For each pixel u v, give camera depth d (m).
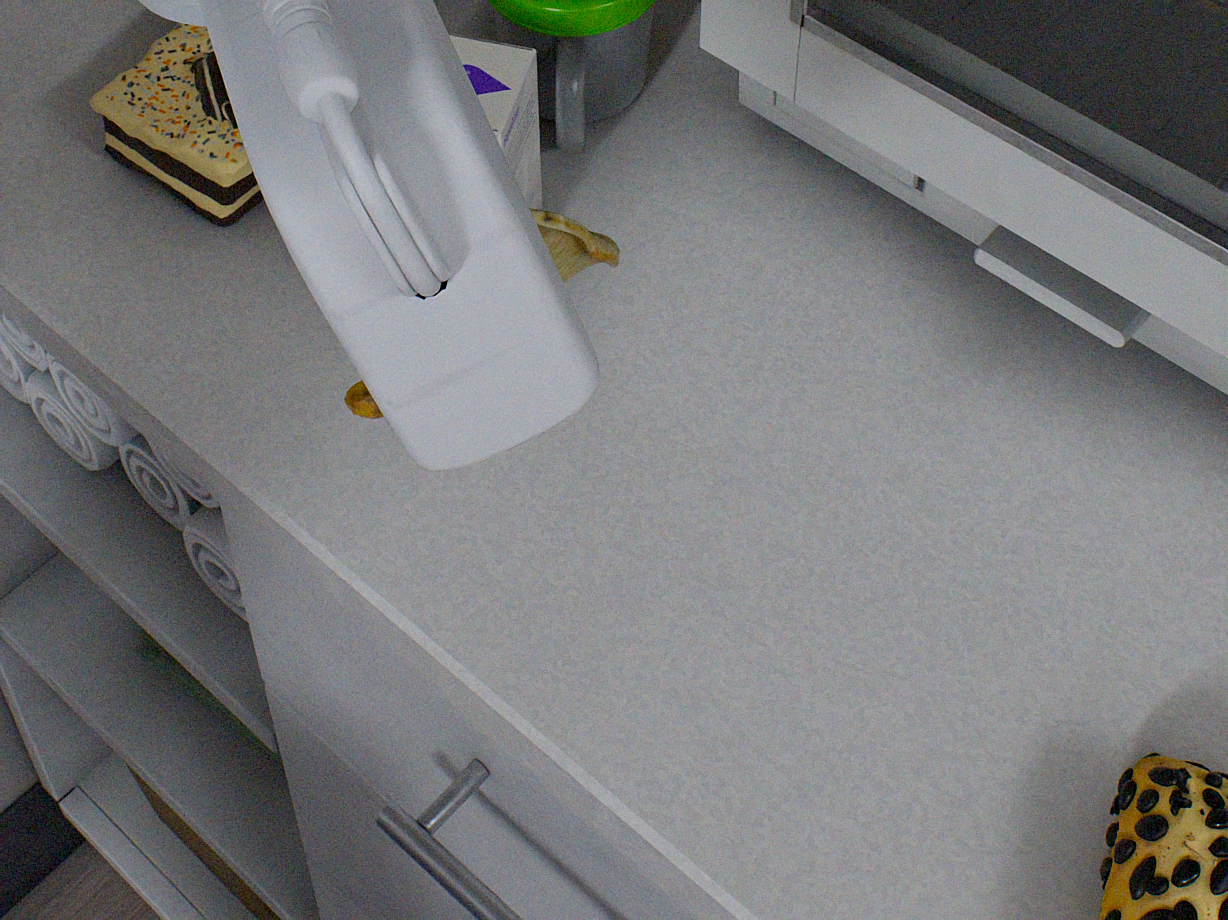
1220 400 0.721
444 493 0.704
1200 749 0.627
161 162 0.789
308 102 0.301
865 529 0.688
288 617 0.793
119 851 1.410
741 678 0.650
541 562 0.683
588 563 0.682
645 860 0.626
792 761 0.629
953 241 0.778
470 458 0.343
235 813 1.163
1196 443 0.708
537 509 0.698
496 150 0.364
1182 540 0.681
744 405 0.726
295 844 1.149
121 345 0.756
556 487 0.704
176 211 0.803
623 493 0.702
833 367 0.737
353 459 0.716
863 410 0.723
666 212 0.794
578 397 0.342
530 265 0.325
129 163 0.810
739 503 0.697
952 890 0.599
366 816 0.871
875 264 0.771
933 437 0.714
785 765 0.628
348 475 0.711
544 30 0.779
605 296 0.764
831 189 0.799
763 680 0.649
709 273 0.771
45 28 0.882
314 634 0.781
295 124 0.320
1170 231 0.643
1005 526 0.687
